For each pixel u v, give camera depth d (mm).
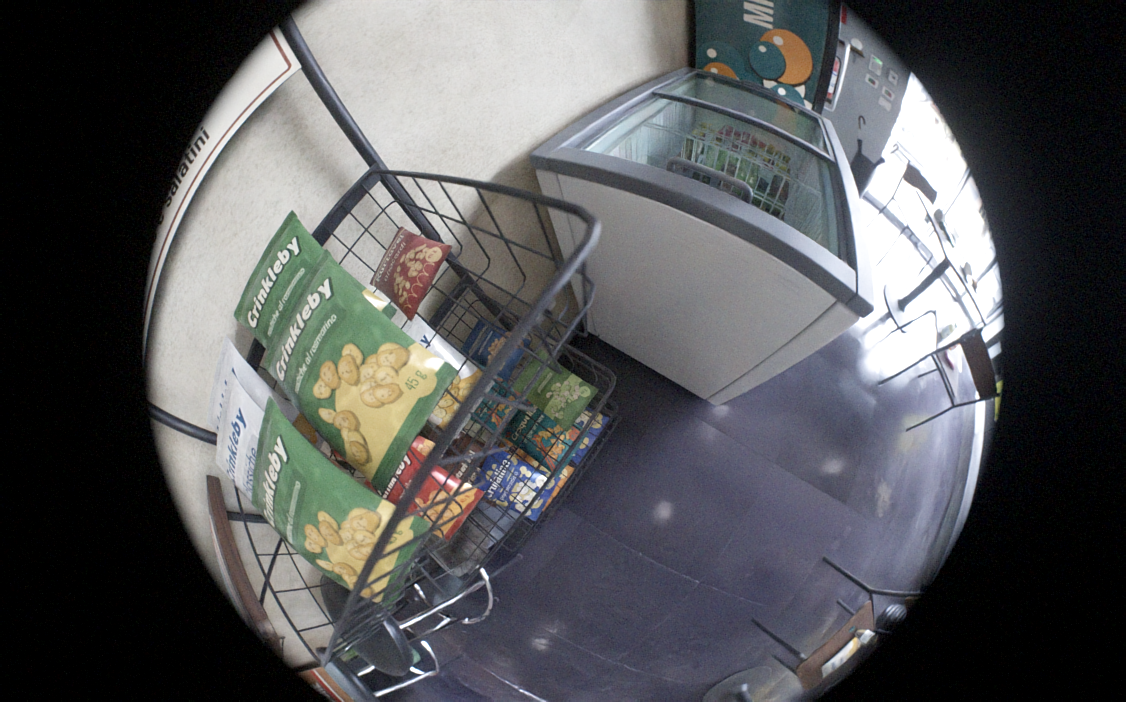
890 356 827
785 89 530
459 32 193
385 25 104
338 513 126
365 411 172
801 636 370
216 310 113
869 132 679
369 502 149
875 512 549
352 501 139
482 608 692
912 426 581
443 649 661
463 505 403
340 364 164
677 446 984
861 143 783
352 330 174
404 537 155
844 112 751
